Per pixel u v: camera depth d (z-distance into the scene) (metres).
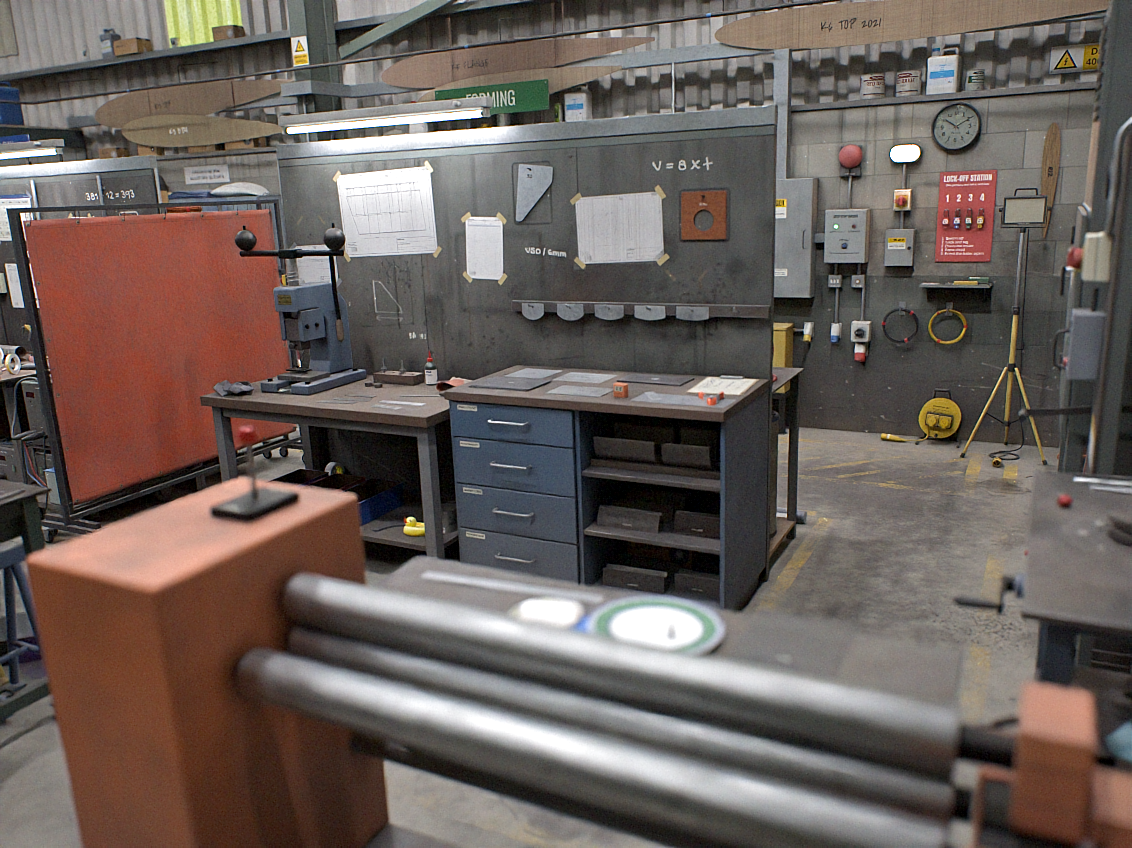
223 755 1.856
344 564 2.139
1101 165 2.825
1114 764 2.123
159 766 1.802
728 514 3.611
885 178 6.211
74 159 9.949
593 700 1.639
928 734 1.349
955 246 6.104
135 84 9.500
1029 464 5.786
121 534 1.956
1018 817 1.287
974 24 5.742
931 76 5.952
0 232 6.222
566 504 3.879
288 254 4.515
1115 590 1.892
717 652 1.775
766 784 1.383
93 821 1.968
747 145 3.793
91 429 5.061
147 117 9.207
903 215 6.195
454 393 3.996
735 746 1.509
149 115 9.206
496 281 4.507
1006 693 3.240
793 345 6.771
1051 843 1.295
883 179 6.218
